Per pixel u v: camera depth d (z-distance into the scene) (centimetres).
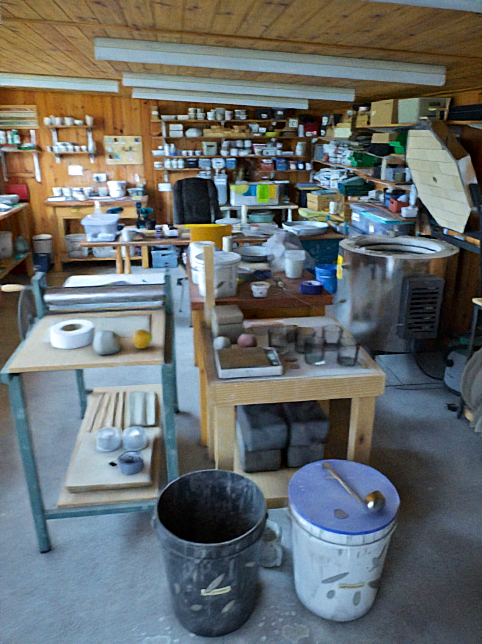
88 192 639.7
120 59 245.7
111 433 233.5
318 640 170.5
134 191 628.2
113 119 627.8
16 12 197.6
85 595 187.1
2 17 206.1
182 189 562.1
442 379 345.8
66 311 224.5
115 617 178.5
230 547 155.0
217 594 162.3
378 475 184.2
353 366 197.8
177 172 659.9
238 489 185.9
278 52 253.3
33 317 224.7
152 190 663.8
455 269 348.4
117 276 276.1
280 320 246.5
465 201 322.5
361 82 358.2
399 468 258.8
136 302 233.3
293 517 172.3
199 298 249.8
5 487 244.4
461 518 224.9
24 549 207.8
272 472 224.1
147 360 176.6
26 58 330.9
